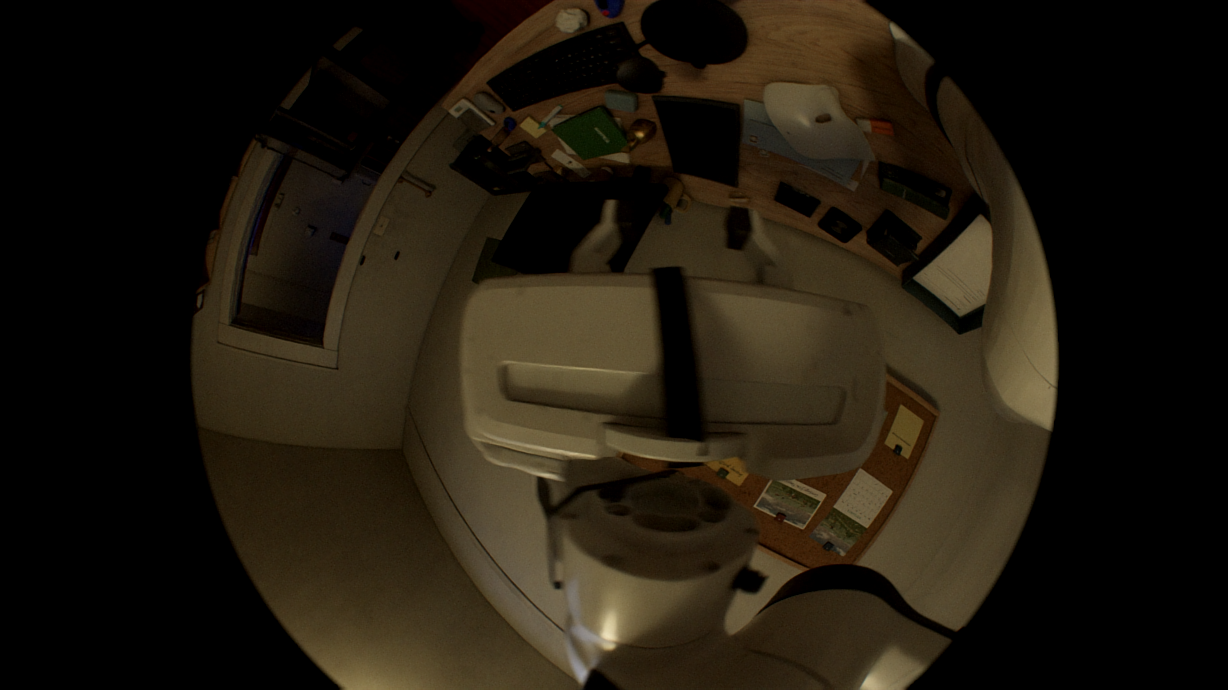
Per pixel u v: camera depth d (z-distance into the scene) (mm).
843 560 316
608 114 385
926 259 212
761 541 436
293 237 901
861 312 77
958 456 195
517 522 792
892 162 144
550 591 682
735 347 84
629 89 151
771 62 129
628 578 58
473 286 1163
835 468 66
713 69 193
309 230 1106
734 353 84
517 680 414
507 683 370
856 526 328
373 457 1218
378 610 341
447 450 1089
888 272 378
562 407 93
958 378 234
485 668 408
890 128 92
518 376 97
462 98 359
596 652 58
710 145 381
